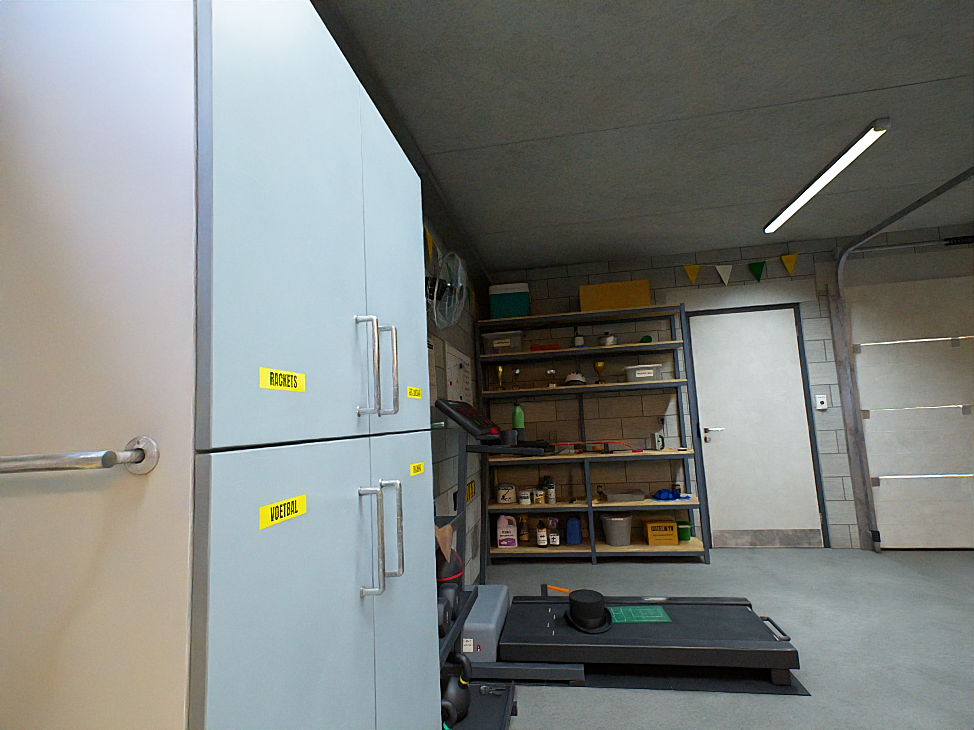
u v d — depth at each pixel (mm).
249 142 594
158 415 505
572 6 1826
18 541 514
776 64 2200
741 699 2148
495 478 4785
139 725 474
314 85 771
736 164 3067
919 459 4197
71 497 510
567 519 4407
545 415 4771
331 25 1605
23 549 513
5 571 513
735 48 2087
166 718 471
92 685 486
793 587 3424
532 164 2923
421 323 1258
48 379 529
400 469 1030
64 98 562
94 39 563
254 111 609
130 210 534
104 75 556
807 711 2050
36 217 552
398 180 1154
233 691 505
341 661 729
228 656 501
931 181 3486
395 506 987
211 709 475
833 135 2808
